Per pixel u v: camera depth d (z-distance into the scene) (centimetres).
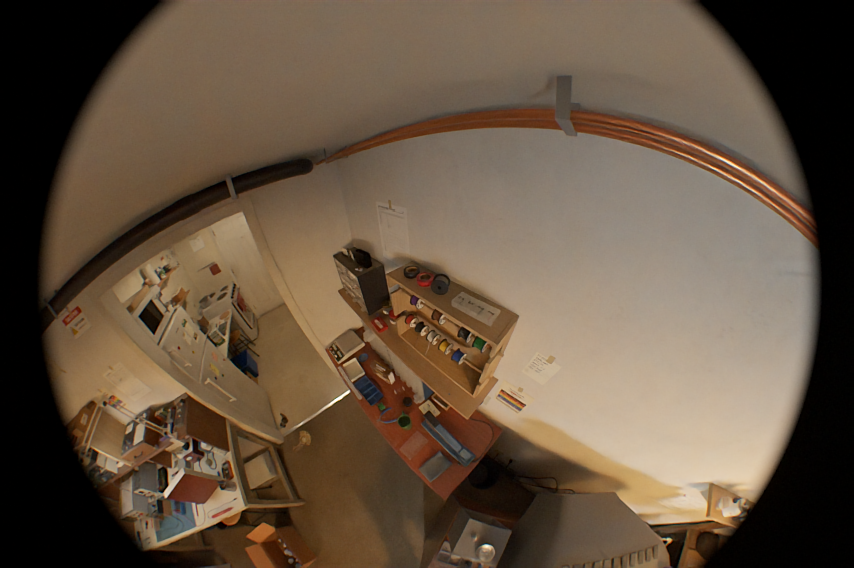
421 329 76.7
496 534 31.7
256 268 243.4
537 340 47.1
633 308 24.9
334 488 98.7
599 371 34.8
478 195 41.6
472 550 27.7
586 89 11.4
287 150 44.0
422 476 66.0
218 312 172.7
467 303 53.5
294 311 102.3
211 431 53.9
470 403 61.1
